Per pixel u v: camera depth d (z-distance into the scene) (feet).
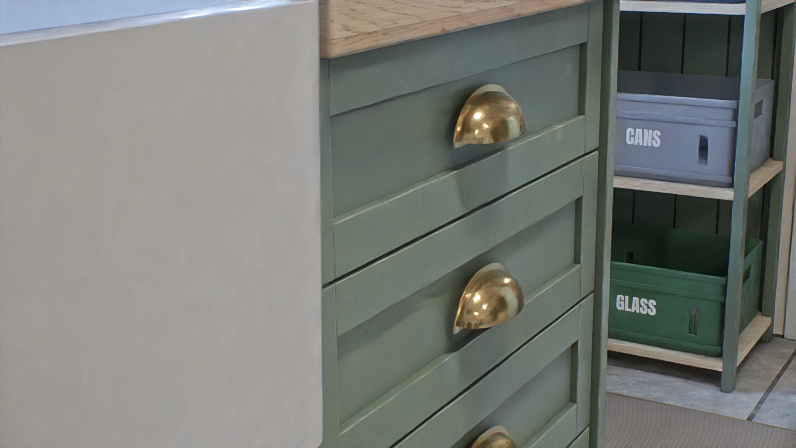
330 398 2.450
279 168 1.972
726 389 7.610
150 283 1.730
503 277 3.025
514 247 3.241
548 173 3.345
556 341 3.538
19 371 1.531
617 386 7.742
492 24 2.890
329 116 2.314
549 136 3.292
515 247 3.247
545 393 3.584
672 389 7.683
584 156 3.557
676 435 6.995
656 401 7.504
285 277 2.033
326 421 2.447
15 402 1.533
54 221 1.547
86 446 1.661
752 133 7.212
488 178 2.981
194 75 1.750
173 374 1.806
